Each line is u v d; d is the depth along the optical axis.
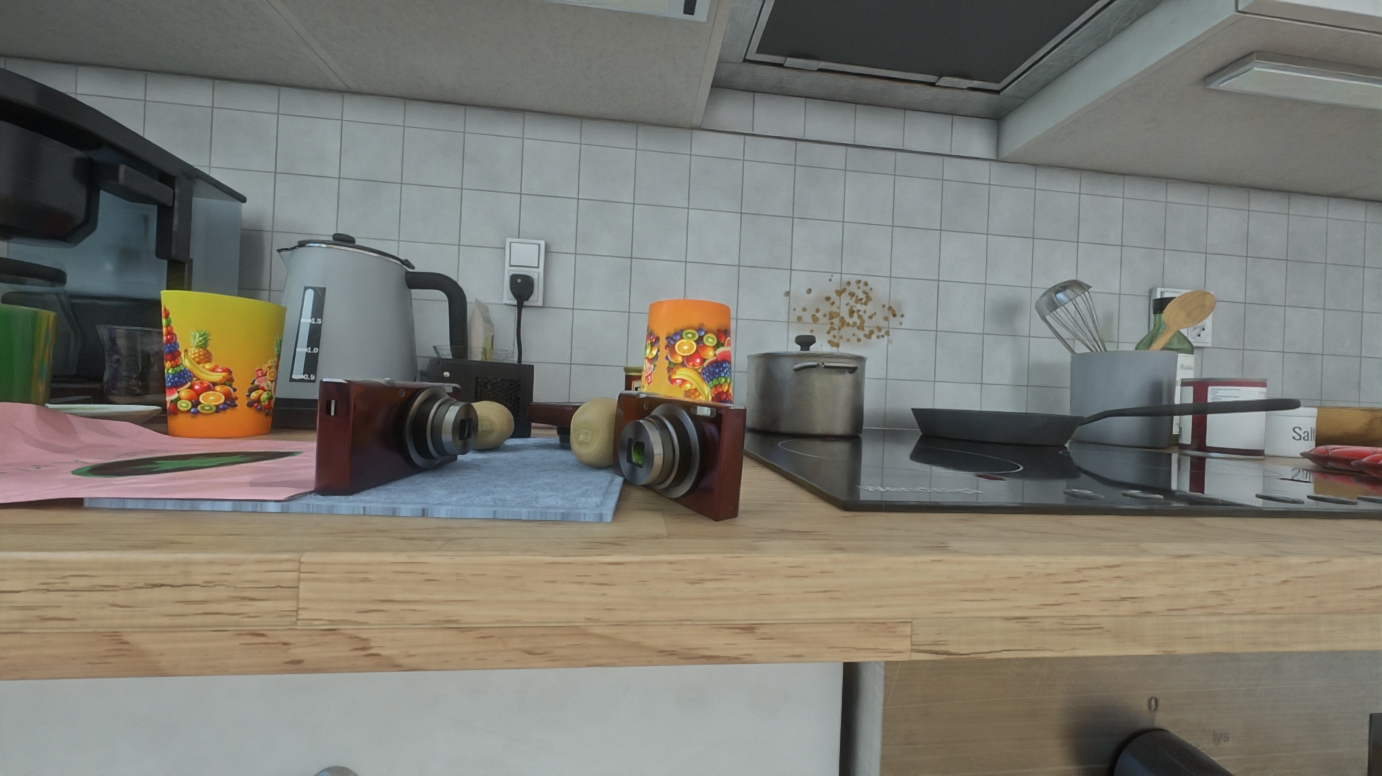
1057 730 0.179
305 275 0.473
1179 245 0.867
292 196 0.699
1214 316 0.875
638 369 0.438
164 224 0.525
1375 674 0.195
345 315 0.478
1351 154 0.760
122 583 0.129
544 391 0.740
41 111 0.402
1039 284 0.835
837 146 0.794
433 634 0.138
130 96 0.676
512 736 0.178
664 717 0.184
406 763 0.173
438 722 0.175
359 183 0.710
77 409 0.368
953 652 0.157
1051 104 0.722
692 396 0.294
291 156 0.699
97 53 0.645
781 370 0.559
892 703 0.171
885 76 0.738
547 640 0.142
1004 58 0.687
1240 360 0.881
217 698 0.166
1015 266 0.830
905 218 0.807
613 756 0.182
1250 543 0.189
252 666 0.133
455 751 0.175
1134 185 0.857
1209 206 0.874
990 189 0.825
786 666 0.189
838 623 0.152
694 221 0.767
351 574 0.136
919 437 0.610
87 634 0.128
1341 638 0.174
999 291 0.827
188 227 0.545
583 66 0.630
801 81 0.745
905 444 0.502
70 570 0.128
